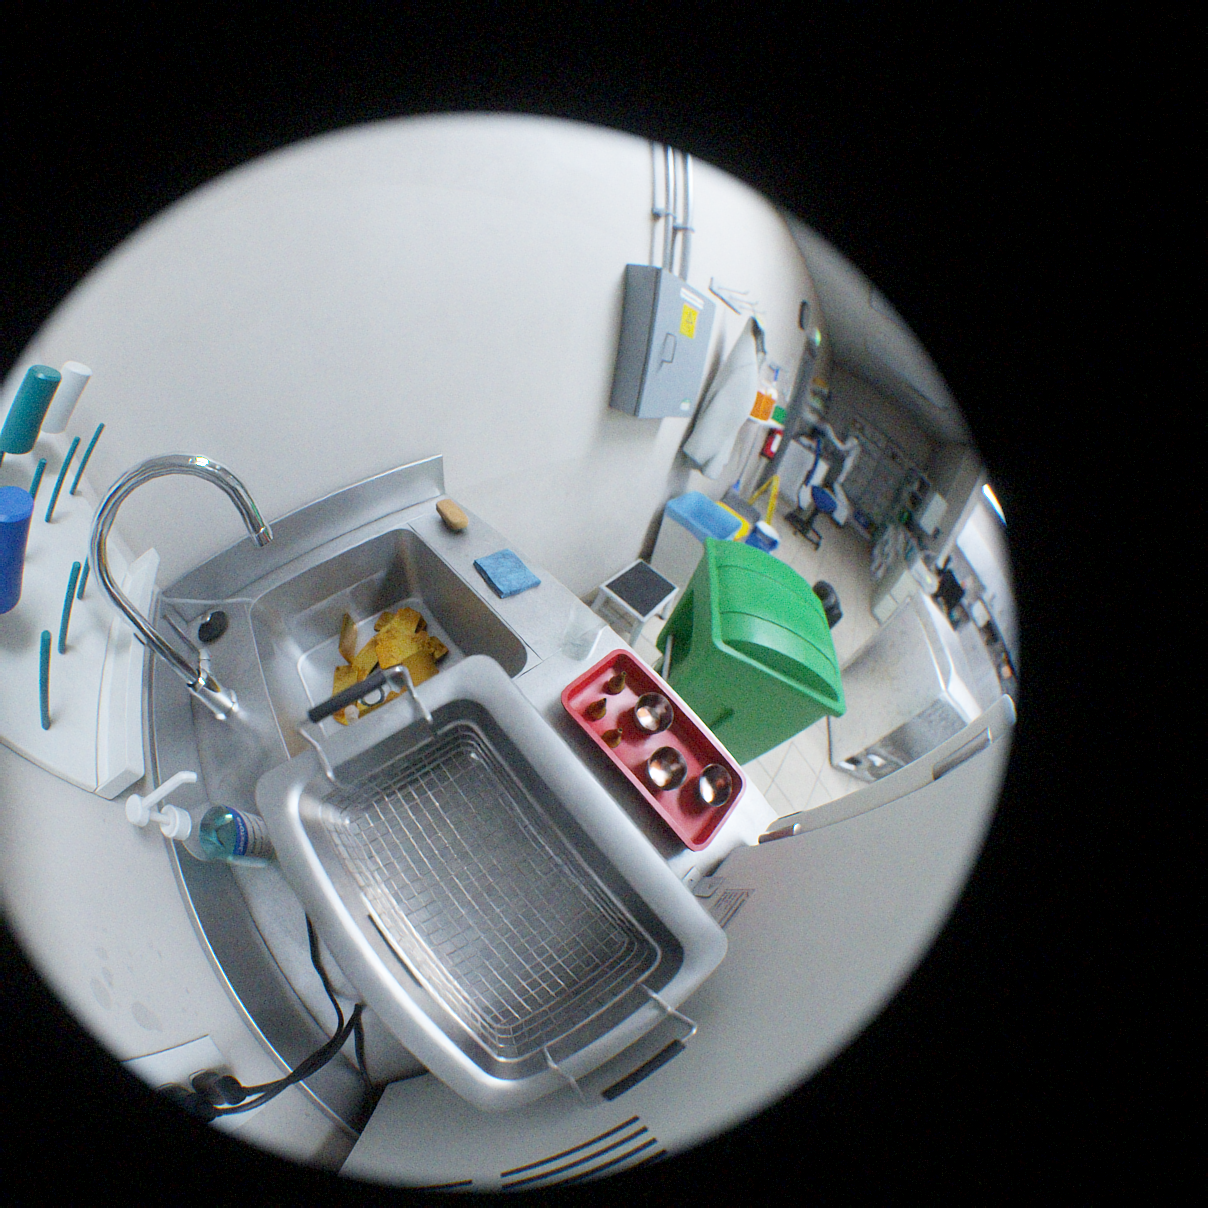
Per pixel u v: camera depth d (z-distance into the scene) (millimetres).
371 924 152
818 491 1889
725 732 832
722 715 827
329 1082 98
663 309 436
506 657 539
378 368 435
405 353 435
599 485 1052
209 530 461
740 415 845
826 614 1278
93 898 78
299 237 153
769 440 1684
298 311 273
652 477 1205
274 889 280
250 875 285
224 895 238
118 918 90
